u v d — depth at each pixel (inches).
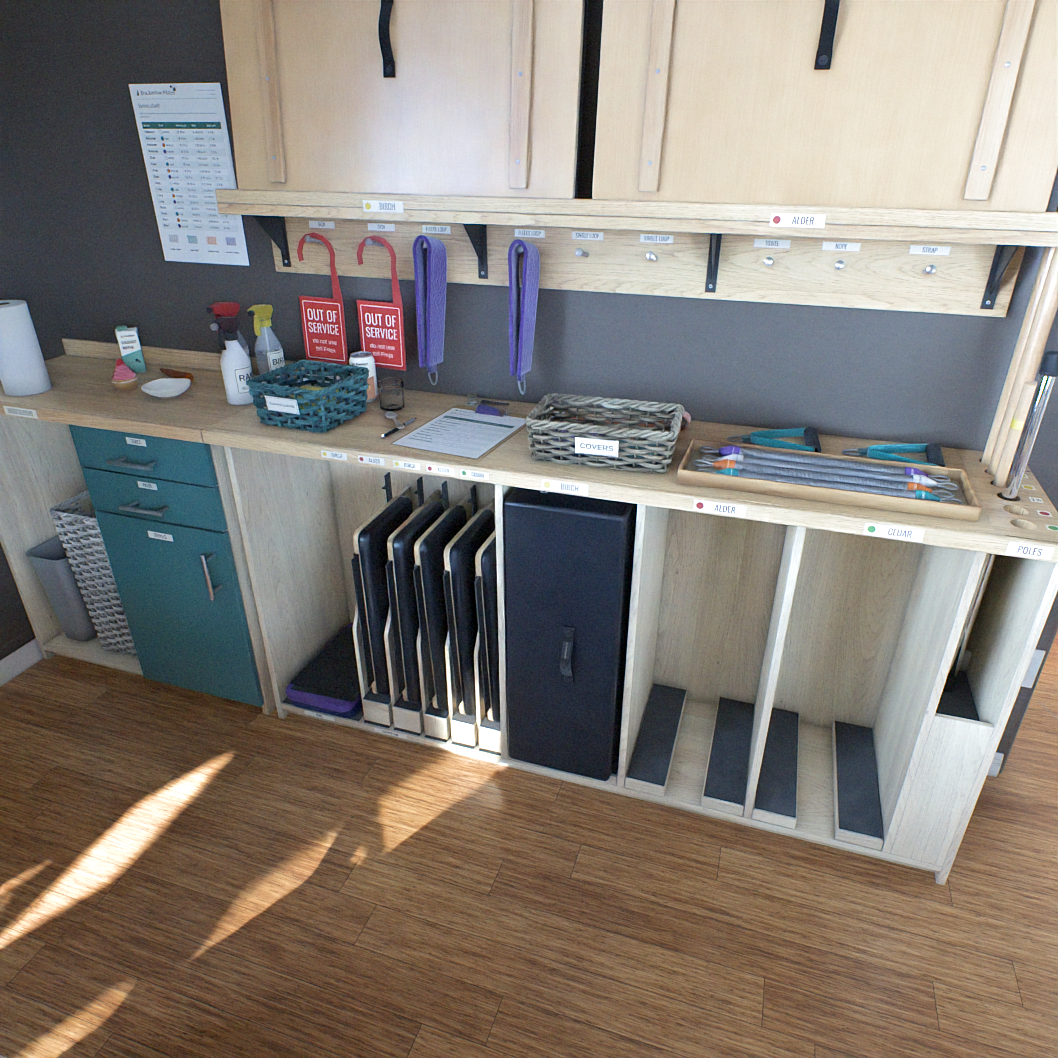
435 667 77.45
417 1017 57.76
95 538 85.08
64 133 81.03
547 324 73.68
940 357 64.19
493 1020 57.58
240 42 66.72
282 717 87.04
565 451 62.34
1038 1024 57.47
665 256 66.87
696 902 66.50
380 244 73.81
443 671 78.18
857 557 73.28
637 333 71.32
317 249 77.05
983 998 59.19
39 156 83.28
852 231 55.54
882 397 67.05
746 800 70.91
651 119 58.29
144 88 75.79
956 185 54.17
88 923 64.52
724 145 57.84
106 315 90.15
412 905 66.14
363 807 75.74
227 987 59.73
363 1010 58.21
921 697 62.99
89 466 77.57
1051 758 82.06
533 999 58.99
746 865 69.89
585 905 66.20
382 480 86.98
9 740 83.90
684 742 80.82
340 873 68.97
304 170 68.93
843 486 57.03
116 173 81.20
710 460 62.33
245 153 70.14
